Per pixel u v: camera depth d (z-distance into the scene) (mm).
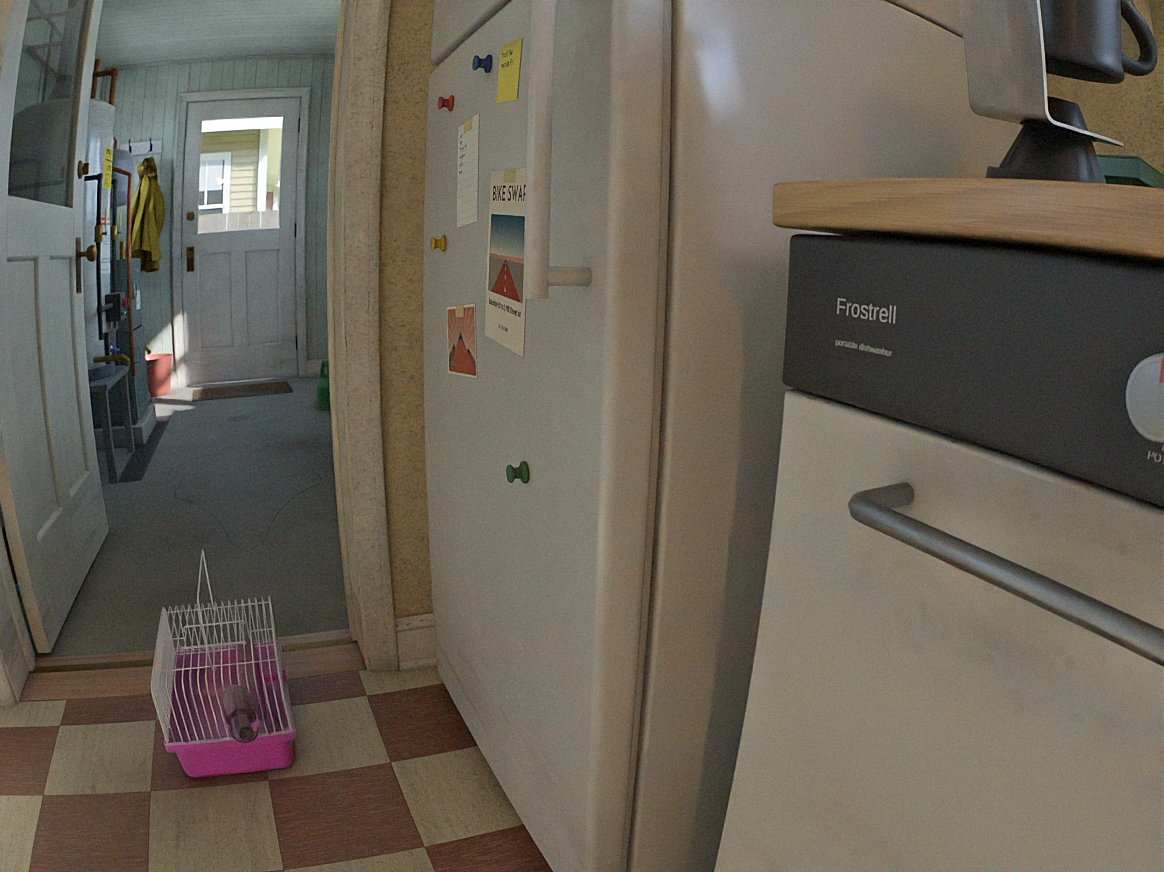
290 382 4778
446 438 1156
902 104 710
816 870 539
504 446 898
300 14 3506
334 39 4102
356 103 1195
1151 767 271
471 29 934
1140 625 246
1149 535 286
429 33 1225
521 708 942
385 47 1181
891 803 463
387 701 1383
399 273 1329
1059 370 332
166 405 4024
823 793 534
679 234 630
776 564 585
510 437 875
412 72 1234
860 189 439
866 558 490
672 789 804
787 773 579
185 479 2673
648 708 753
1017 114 416
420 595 1505
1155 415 261
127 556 1925
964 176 779
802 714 560
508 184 813
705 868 884
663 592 717
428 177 1160
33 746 1023
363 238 1269
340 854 952
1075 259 313
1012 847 355
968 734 401
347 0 1235
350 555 1493
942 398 413
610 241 609
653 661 737
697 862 872
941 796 418
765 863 608
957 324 396
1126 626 251
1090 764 311
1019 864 348
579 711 758
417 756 1219
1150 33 374
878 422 472
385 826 1030
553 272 627
